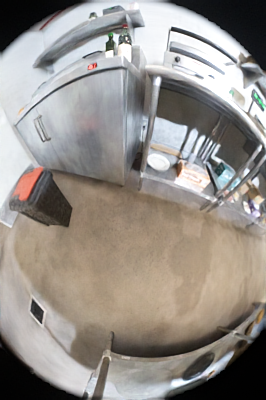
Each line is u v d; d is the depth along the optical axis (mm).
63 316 327
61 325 272
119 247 657
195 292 425
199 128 701
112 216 788
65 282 487
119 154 522
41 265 517
